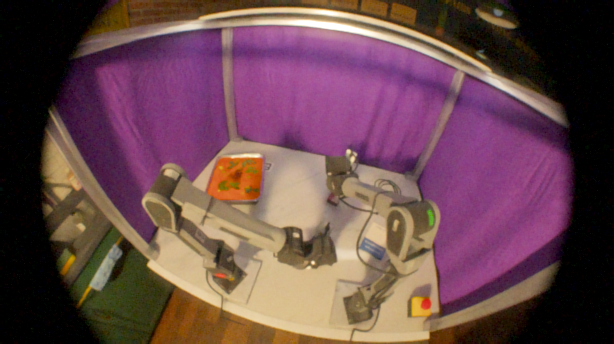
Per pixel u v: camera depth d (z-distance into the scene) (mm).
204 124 843
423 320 463
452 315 374
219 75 828
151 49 387
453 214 632
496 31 1333
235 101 991
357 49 700
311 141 1066
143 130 480
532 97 228
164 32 365
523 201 286
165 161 642
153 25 312
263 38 734
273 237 355
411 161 1009
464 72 570
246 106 1014
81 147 251
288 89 904
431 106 782
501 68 3464
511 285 245
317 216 790
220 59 782
